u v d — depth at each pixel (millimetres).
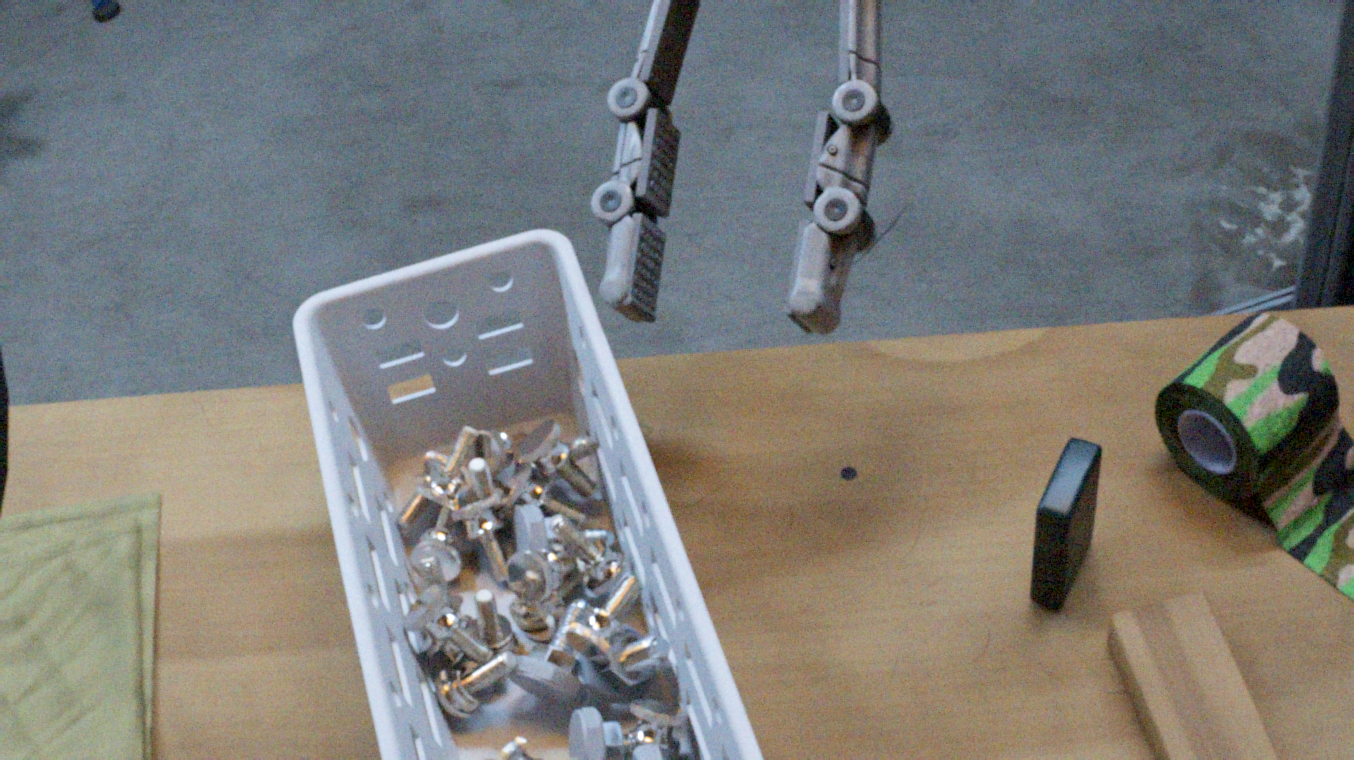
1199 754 553
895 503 659
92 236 2202
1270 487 619
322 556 672
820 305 584
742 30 2323
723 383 708
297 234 2152
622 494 618
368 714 621
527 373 688
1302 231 1967
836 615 629
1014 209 2040
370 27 2429
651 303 625
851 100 596
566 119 2238
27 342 2084
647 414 702
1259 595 611
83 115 2383
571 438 695
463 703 604
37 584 670
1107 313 1916
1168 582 620
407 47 2385
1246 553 624
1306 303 1407
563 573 621
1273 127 2091
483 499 660
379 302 649
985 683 602
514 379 688
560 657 600
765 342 1944
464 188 2172
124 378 2021
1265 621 604
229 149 2284
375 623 552
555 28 2373
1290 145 2066
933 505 656
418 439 694
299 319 637
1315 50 2184
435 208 2153
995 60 2227
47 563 677
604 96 2261
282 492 695
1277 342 621
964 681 604
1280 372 614
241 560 675
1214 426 645
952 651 613
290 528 683
